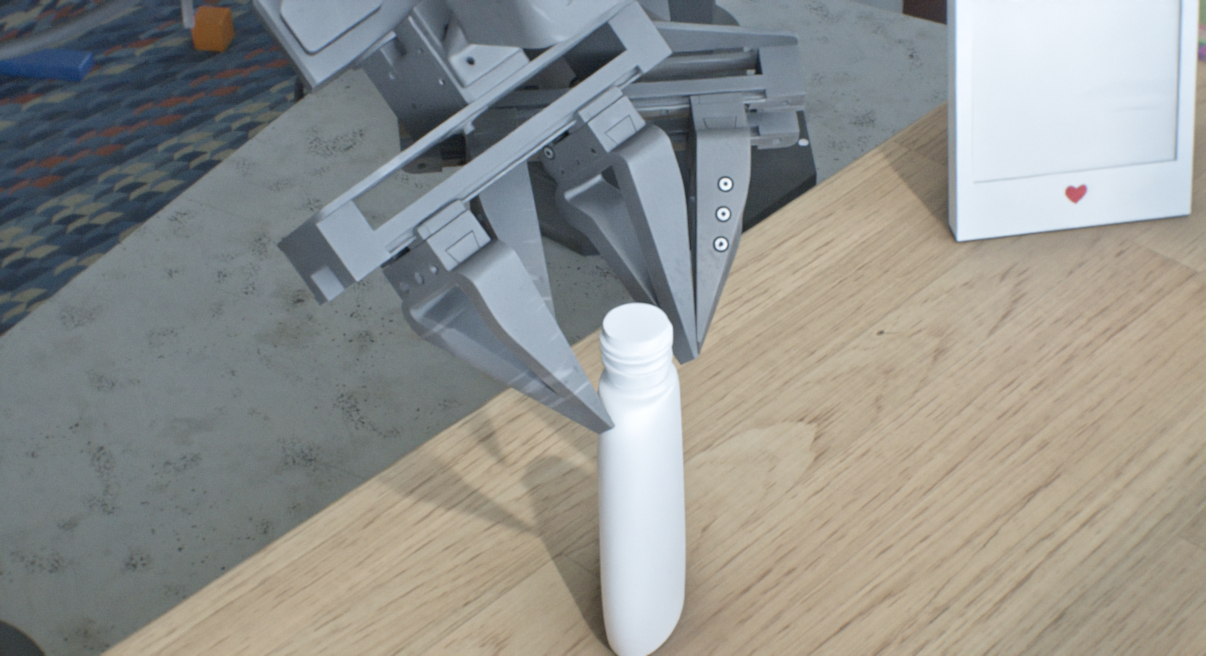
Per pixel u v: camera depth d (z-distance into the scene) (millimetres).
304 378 1199
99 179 2499
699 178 782
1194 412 896
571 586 828
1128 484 863
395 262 719
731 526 851
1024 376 918
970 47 958
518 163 725
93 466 1147
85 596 1071
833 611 814
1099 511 852
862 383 918
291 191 1343
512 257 702
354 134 1392
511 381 734
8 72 2679
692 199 825
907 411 903
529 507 864
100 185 2488
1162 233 995
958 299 961
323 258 691
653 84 805
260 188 1347
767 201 1304
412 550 846
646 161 736
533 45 641
